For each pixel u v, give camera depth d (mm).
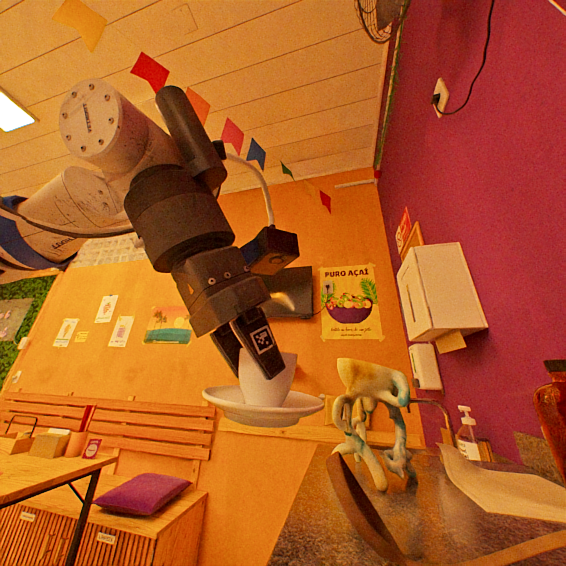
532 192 480
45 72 1606
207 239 210
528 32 462
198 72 1576
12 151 2197
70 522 1186
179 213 193
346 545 251
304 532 270
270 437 1486
